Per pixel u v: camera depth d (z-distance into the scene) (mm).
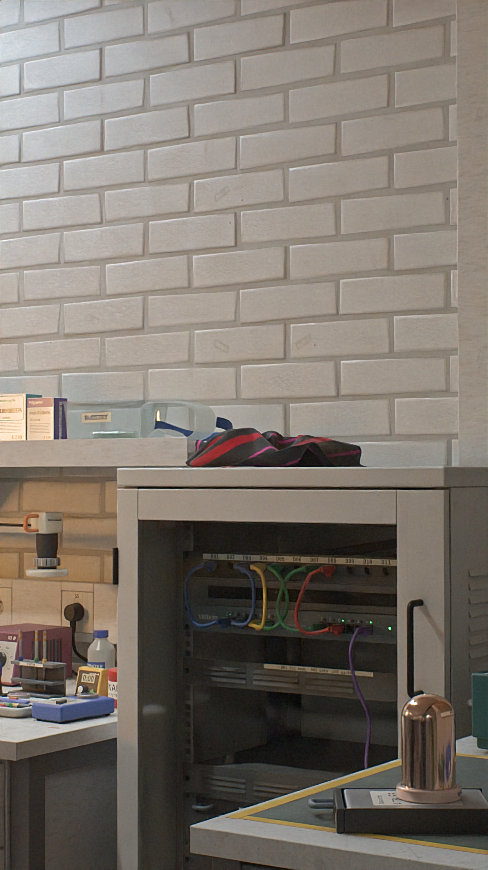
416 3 2822
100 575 3201
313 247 2931
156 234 3137
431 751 1579
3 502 3350
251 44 3019
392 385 2831
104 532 3194
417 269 2811
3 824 2451
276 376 2970
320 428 2913
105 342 3208
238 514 2410
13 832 2451
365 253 2869
